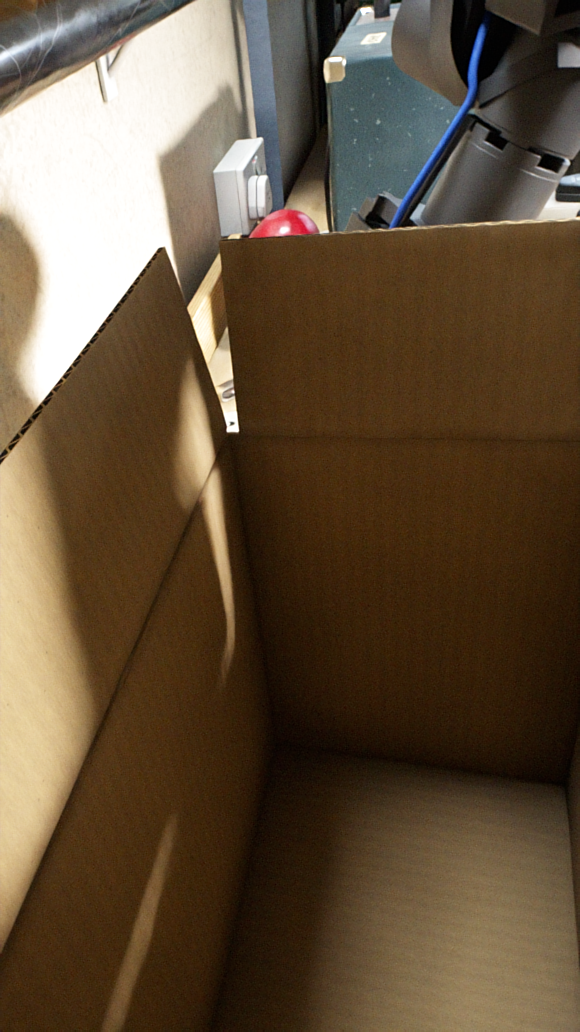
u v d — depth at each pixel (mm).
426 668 430
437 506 363
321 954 408
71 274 676
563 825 441
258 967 407
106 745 249
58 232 652
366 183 778
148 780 284
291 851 453
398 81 717
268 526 398
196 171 998
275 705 487
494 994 381
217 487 353
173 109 908
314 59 1794
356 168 772
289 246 316
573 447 327
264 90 1166
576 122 384
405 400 336
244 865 438
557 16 346
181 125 937
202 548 335
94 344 258
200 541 332
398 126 740
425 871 433
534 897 413
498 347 314
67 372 245
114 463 264
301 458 367
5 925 196
